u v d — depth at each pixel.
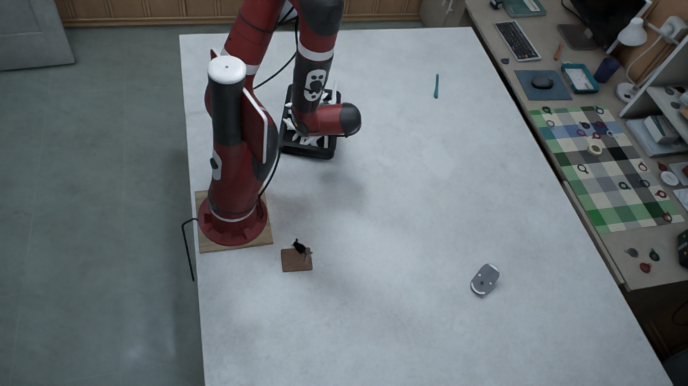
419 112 1.967
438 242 1.633
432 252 1.608
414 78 2.078
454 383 1.377
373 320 1.447
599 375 1.451
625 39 2.093
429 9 3.466
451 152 1.869
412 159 1.822
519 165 1.882
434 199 1.731
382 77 2.053
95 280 2.241
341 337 1.405
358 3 3.490
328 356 1.369
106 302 2.192
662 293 2.020
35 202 2.417
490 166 1.858
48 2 2.621
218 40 2.036
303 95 1.310
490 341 1.462
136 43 3.143
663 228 1.920
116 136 2.711
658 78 2.069
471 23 2.758
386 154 1.817
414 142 1.871
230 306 1.409
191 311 2.224
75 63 2.972
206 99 1.377
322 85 1.295
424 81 2.076
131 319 2.166
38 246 2.293
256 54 1.304
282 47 2.069
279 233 1.566
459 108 2.013
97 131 2.711
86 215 2.417
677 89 2.106
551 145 2.090
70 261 2.274
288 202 1.637
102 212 2.438
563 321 1.534
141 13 3.183
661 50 2.283
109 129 2.731
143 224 2.433
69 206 2.431
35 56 2.844
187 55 1.961
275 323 1.400
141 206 2.488
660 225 1.927
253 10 1.233
